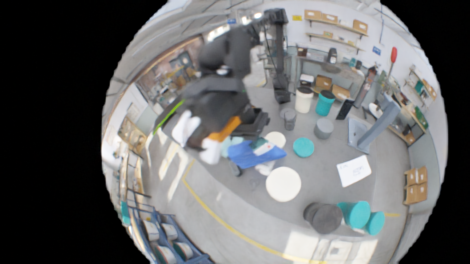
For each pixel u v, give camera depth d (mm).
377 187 934
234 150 302
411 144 892
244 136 231
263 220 970
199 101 89
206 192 1159
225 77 110
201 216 946
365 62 1040
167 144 1726
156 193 995
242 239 816
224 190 1186
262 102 673
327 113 551
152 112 2188
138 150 1553
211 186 1212
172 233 477
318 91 1884
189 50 4167
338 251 561
